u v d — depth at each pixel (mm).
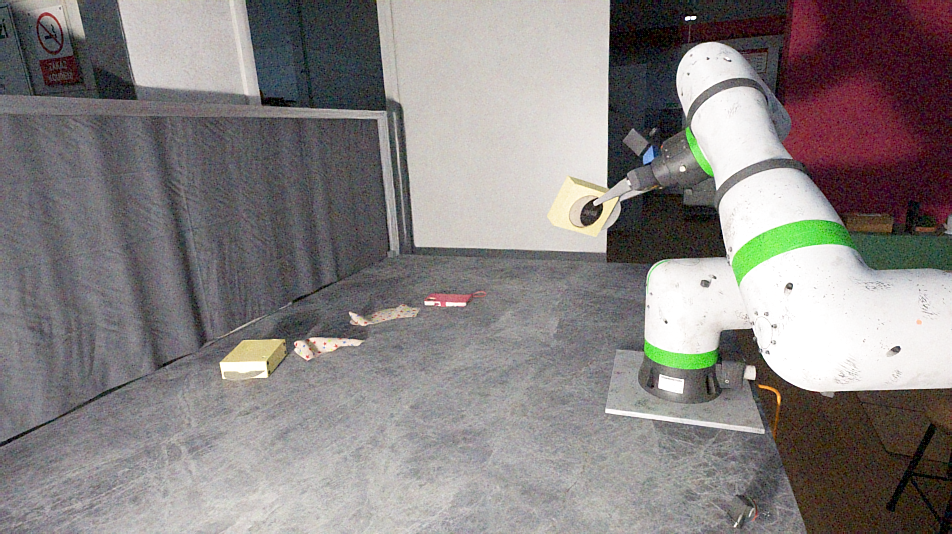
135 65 1146
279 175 1546
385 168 2074
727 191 618
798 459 1984
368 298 1607
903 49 2626
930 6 2547
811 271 498
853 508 1724
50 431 928
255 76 1463
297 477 770
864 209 2865
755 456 769
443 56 2191
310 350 1179
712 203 6733
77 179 1000
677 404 903
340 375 1094
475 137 2241
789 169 584
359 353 1201
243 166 1399
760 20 7683
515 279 1737
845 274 489
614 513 669
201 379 1106
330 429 893
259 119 1449
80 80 1372
